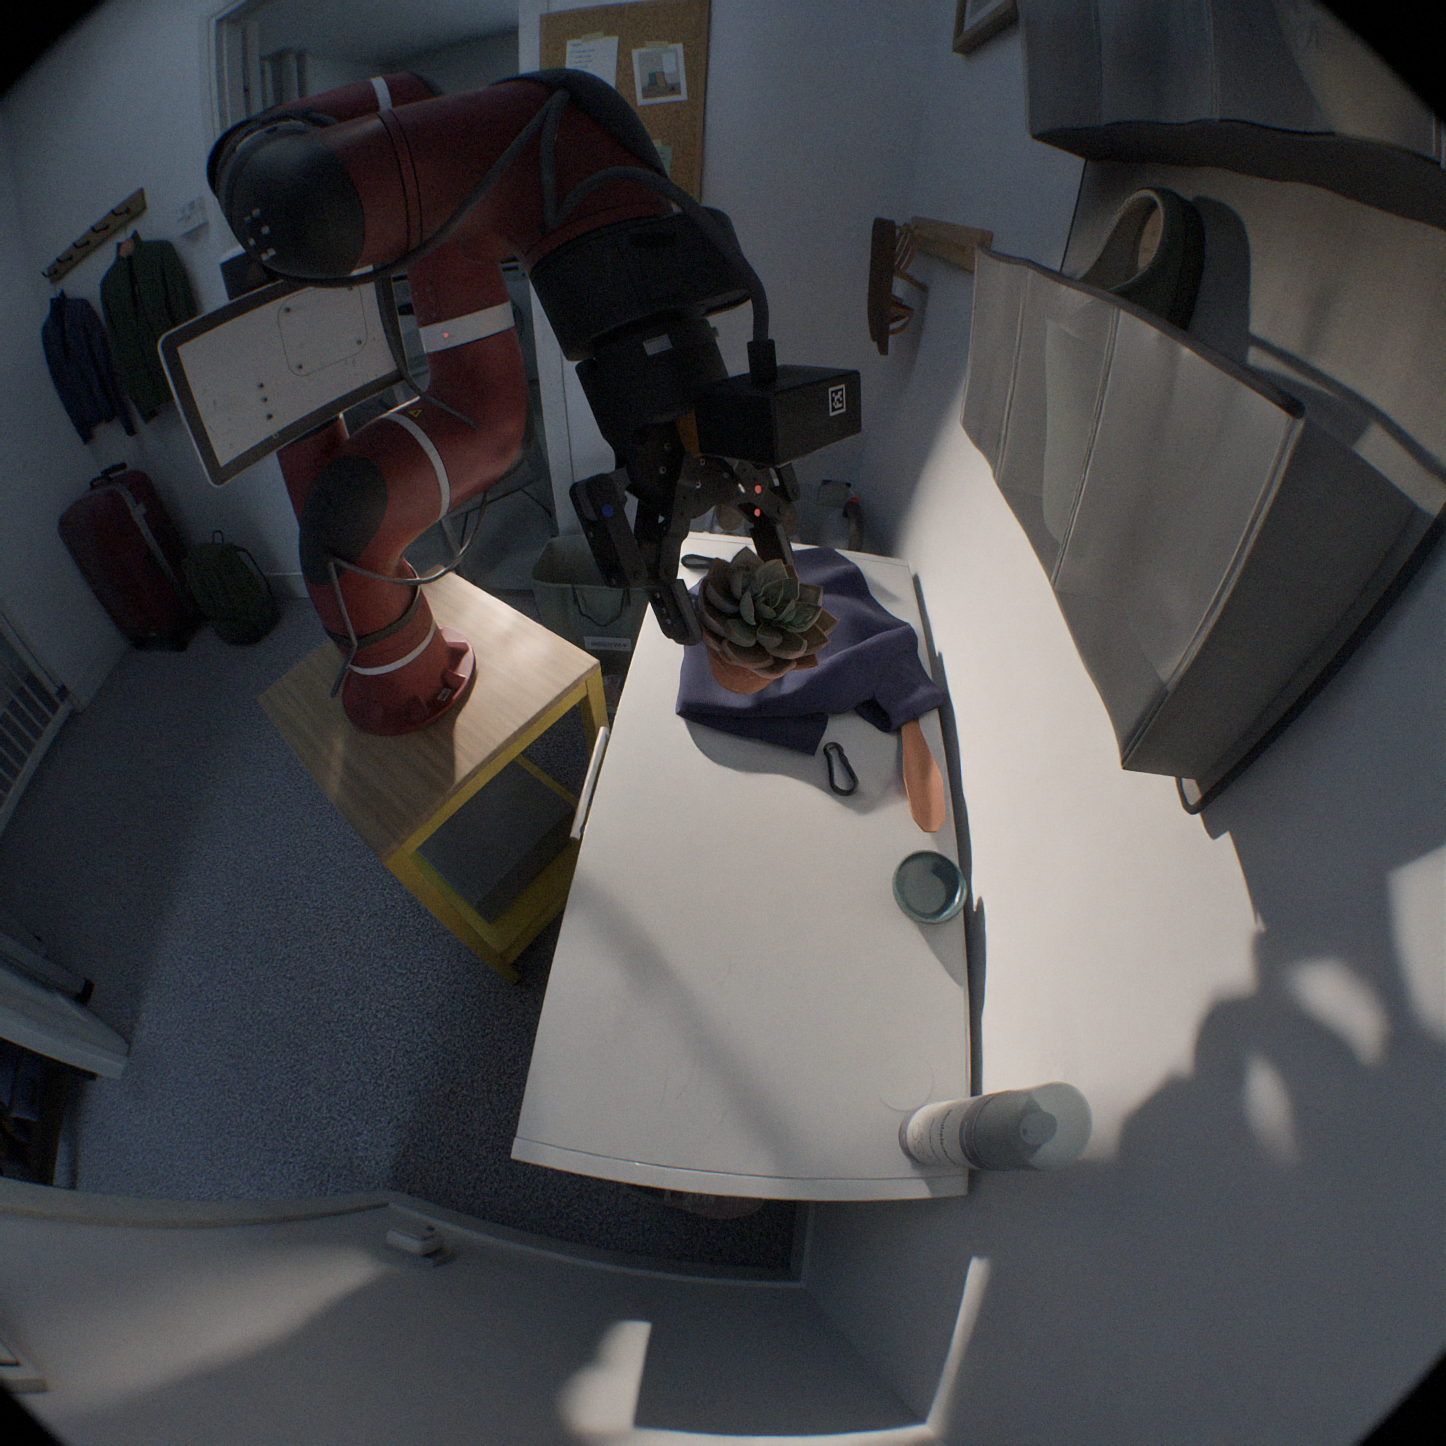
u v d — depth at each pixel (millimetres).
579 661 790
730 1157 361
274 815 1305
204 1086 845
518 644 807
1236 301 153
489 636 816
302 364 384
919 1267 379
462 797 685
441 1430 170
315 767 662
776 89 627
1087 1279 185
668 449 270
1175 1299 120
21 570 1041
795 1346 437
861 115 651
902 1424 235
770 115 678
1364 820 121
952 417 656
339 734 697
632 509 1516
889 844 530
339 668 771
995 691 513
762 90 632
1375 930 106
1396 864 102
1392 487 84
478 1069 995
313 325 369
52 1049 586
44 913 974
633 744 589
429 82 256
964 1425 190
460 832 1051
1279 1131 119
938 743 607
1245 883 185
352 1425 136
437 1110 931
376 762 673
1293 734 166
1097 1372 130
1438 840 83
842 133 691
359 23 864
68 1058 627
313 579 497
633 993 439
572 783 1425
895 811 553
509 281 2681
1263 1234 98
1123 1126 220
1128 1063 236
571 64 576
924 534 780
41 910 976
